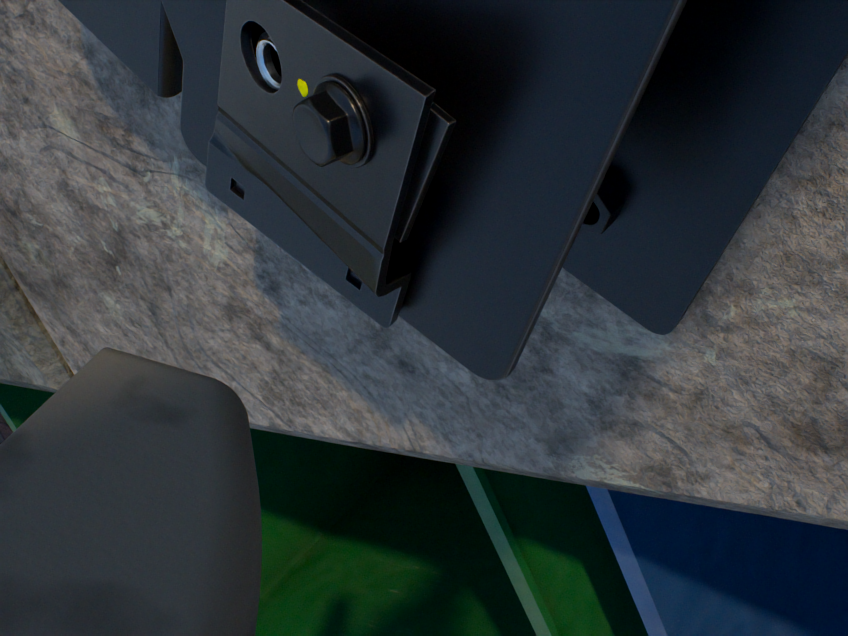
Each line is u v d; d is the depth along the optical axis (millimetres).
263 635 1138
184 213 443
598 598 683
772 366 304
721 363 314
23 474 93
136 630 80
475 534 1137
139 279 498
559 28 213
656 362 330
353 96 233
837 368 291
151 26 315
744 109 259
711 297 303
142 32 319
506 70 227
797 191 269
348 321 417
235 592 87
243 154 286
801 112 251
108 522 89
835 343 287
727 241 283
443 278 276
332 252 287
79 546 86
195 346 503
